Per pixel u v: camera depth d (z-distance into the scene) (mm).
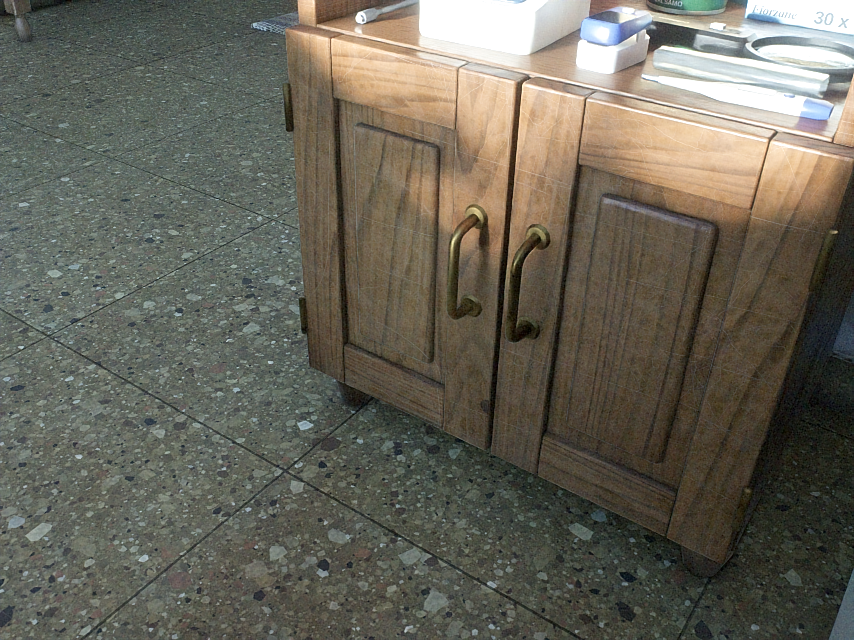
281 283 1151
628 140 561
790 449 890
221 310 1092
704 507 663
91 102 1737
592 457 712
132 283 1143
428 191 686
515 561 757
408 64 638
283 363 998
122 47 2071
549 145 598
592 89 581
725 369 596
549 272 648
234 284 1146
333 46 673
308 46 688
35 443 873
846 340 912
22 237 1245
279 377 975
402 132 682
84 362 992
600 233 608
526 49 633
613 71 601
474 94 615
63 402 930
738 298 565
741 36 630
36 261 1187
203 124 1646
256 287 1141
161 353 1010
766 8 733
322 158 738
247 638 685
